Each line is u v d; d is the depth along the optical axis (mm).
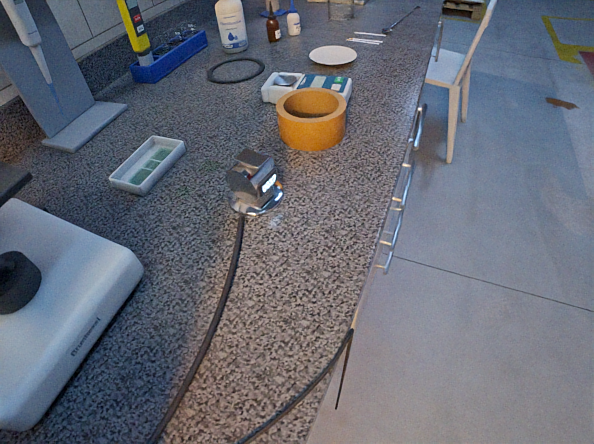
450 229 1459
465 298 1233
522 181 1620
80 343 264
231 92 589
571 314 1129
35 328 254
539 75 2397
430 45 684
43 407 238
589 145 1779
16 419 218
